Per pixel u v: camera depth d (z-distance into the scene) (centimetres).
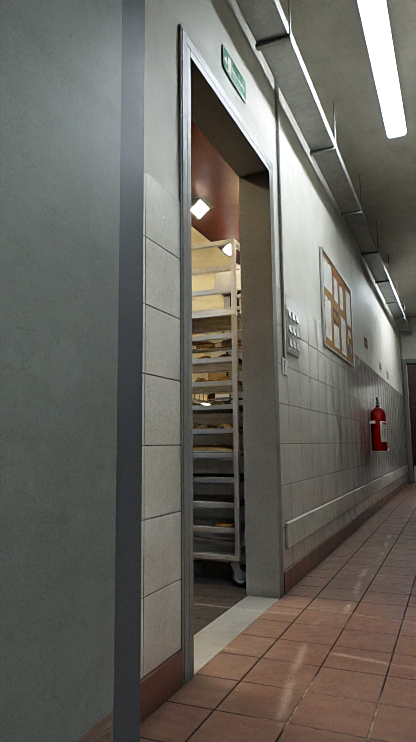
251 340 280.6
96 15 114.4
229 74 241.6
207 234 565.7
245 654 191.3
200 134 383.0
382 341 740.4
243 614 236.1
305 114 327.8
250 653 192.1
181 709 152.0
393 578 296.0
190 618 173.9
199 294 309.8
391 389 806.4
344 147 427.0
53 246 96.3
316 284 381.8
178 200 187.2
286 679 170.7
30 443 87.8
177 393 177.3
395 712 149.1
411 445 989.1
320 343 379.6
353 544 396.0
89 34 111.4
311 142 358.4
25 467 86.4
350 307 501.4
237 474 286.3
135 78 137.9
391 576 300.4
